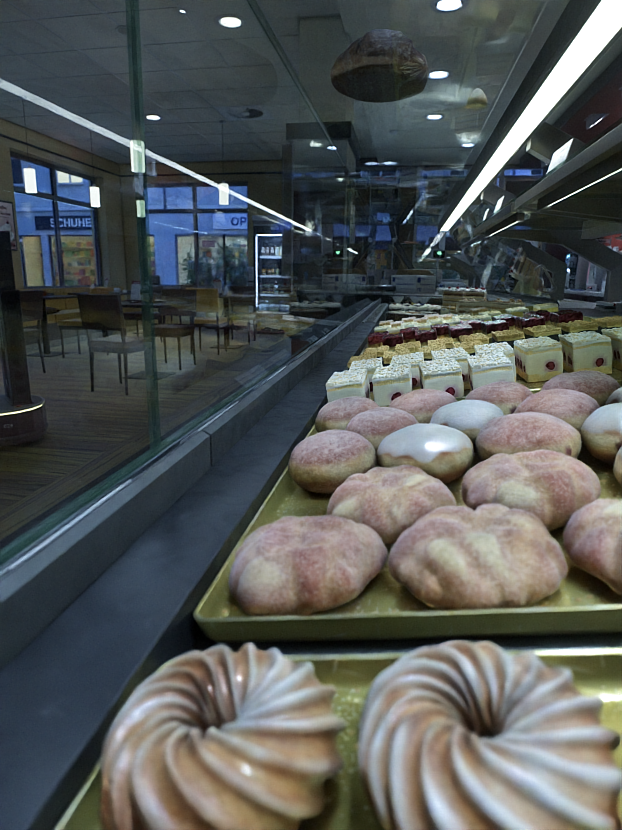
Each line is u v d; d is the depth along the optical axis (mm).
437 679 206
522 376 871
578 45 705
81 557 305
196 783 172
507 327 1306
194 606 320
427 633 284
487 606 280
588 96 5223
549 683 185
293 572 314
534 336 1078
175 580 324
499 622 274
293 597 311
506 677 197
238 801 169
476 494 392
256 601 310
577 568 327
